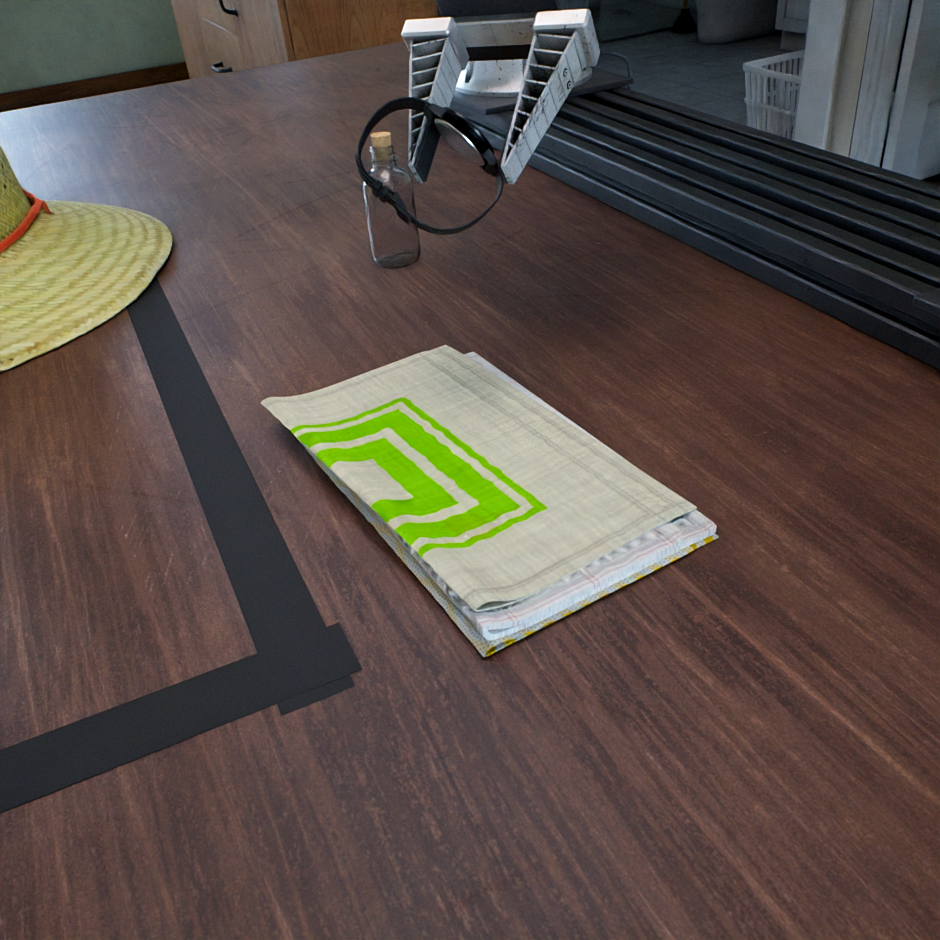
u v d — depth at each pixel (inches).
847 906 11.05
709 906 11.18
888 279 21.47
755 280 25.68
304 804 12.84
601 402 21.00
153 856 12.36
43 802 13.22
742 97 151.89
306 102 47.90
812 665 14.15
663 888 11.42
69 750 13.95
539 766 13.04
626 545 16.34
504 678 14.44
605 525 16.73
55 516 19.05
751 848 11.76
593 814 12.34
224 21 111.24
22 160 42.90
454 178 35.41
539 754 13.21
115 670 15.27
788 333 22.99
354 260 29.33
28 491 19.90
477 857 11.96
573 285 26.40
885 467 18.13
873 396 20.28
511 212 31.79
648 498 17.29
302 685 14.64
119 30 189.38
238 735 13.94
